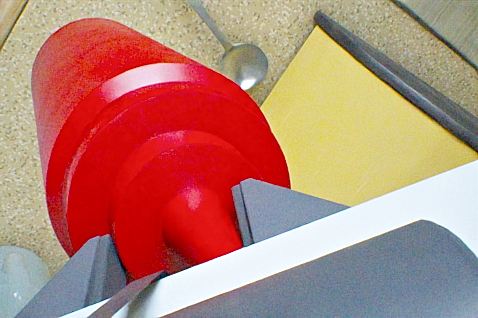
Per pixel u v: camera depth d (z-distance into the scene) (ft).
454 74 2.439
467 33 2.355
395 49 2.314
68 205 0.439
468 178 0.252
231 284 0.247
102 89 0.478
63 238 0.495
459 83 2.467
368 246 0.165
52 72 0.680
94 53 0.606
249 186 0.417
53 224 0.492
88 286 0.376
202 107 0.449
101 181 0.441
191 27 2.064
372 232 0.244
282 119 2.136
